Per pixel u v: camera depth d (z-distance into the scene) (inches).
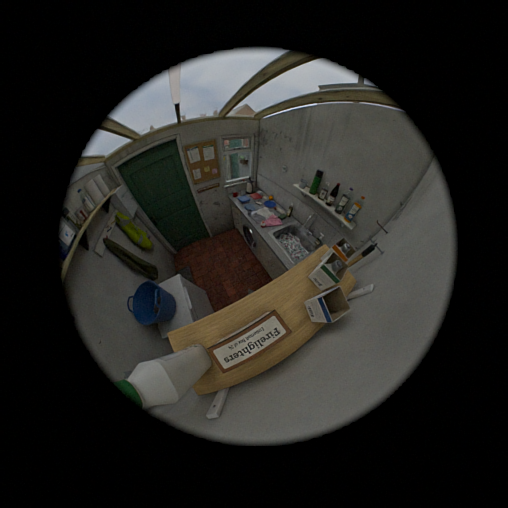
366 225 27.07
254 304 11.04
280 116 29.71
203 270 76.19
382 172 15.12
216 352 5.22
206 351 7.59
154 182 39.24
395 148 7.99
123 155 17.01
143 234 39.03
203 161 45.67
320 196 36.02
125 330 13.10
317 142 26.96
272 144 44.53
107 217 18.50
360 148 16.69
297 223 55.61
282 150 42.20
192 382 3.30
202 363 5.69
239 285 71.88
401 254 6.49
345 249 10.99
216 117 29.91
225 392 4.82
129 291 22.81
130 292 23.12
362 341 3.90
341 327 7.35
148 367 1.99
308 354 6.87
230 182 66.19
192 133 31.17
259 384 5.42
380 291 6.48
